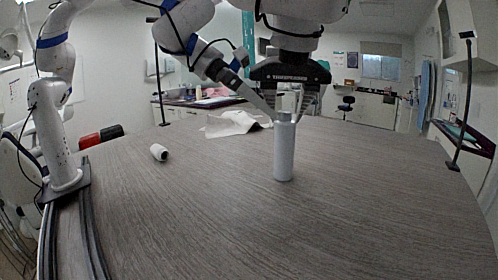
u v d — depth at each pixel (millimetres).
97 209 298
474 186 412
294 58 252
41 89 208
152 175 460
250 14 1544
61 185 291
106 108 1956
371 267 173
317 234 259
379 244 207
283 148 386
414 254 160
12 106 730
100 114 1901
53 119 262
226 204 350
